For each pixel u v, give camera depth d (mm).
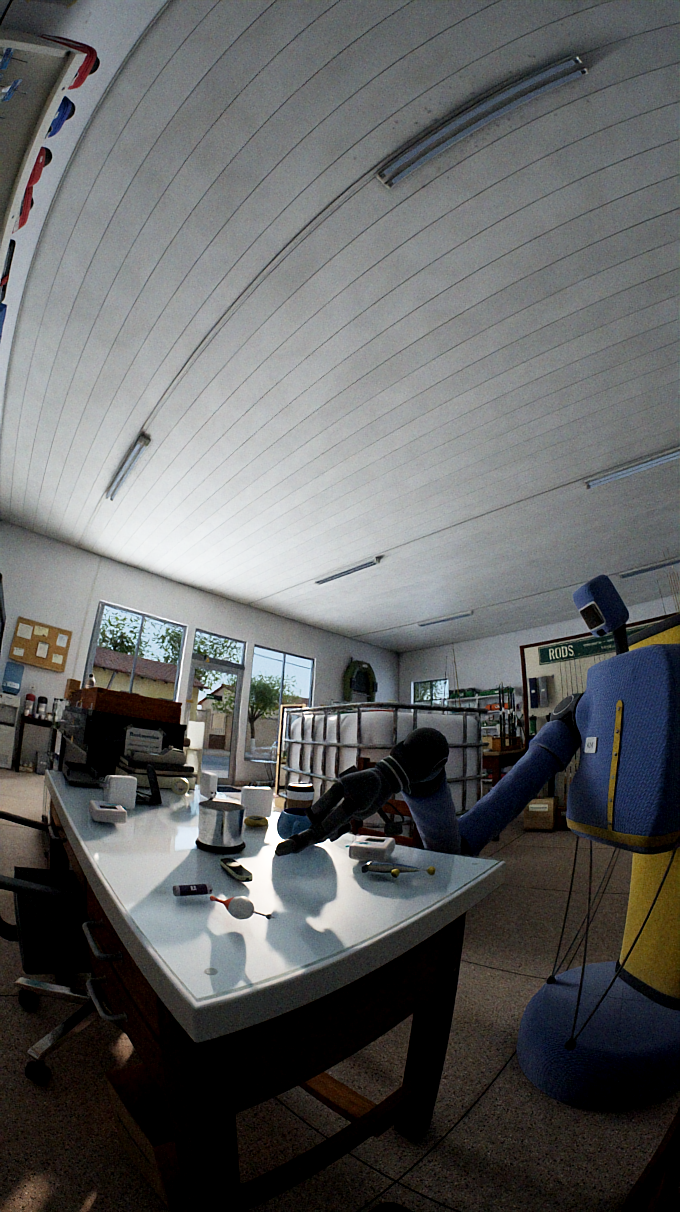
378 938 311
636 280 1413
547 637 7597
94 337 2104
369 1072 516
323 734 2313
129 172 1093
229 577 6150
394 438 3135
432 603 6807
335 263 1733
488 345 2160
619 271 1405
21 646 4368
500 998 787
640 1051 278
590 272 1481
